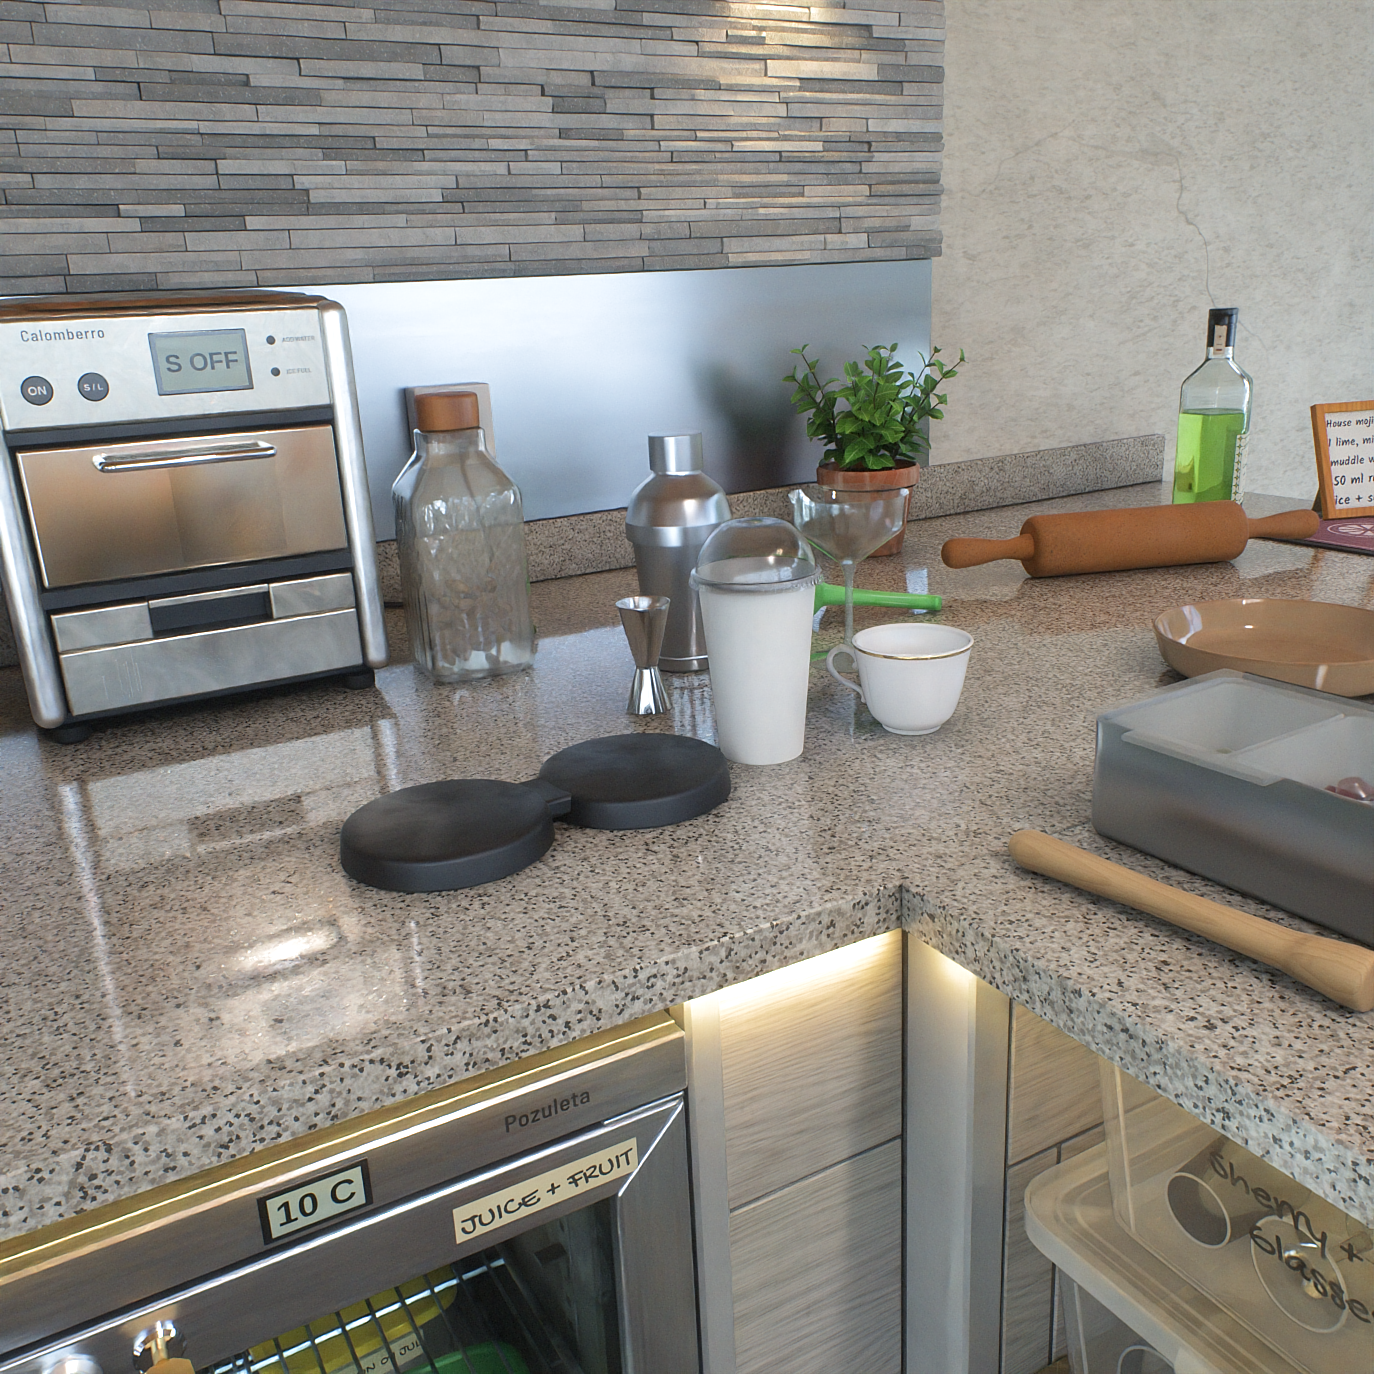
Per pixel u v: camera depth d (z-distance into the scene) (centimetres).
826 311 161.5
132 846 82.3
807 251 155.6
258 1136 56.9
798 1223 79.9
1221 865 70.0
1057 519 138.5
